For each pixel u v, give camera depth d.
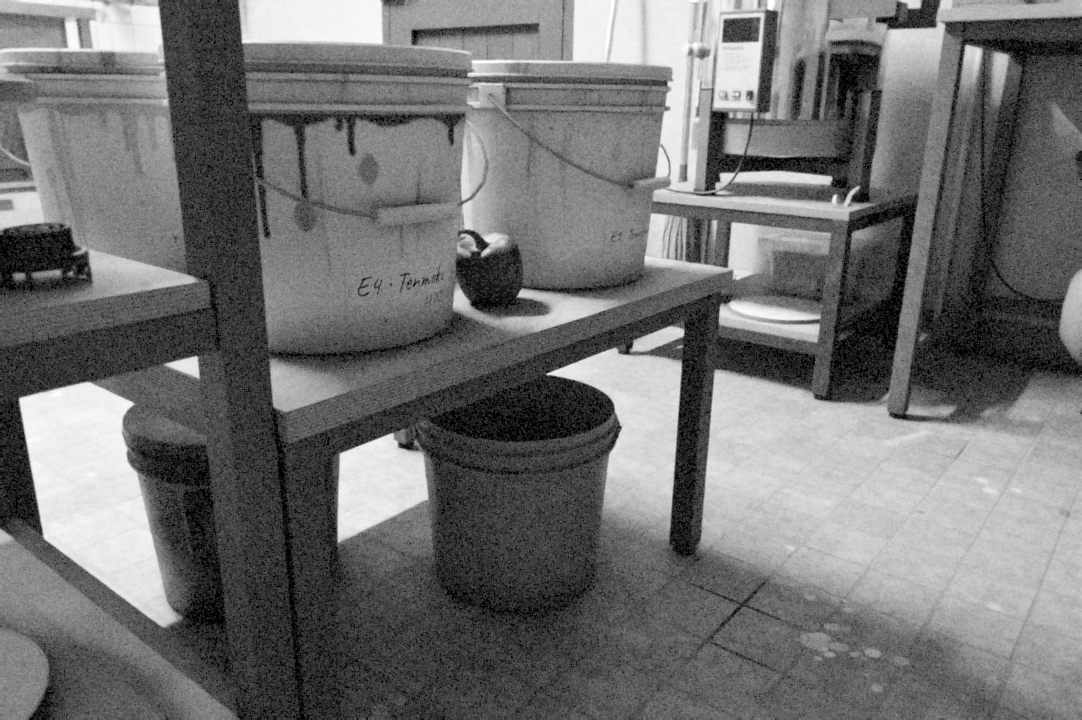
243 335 0.554
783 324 1.905
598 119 0.901
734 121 1.899
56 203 0.870
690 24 2.458
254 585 0.602
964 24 1.515
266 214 0.665
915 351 1.713
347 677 0.947
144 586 1.115
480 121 0.933
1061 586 1.152
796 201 1.878
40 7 2.671
